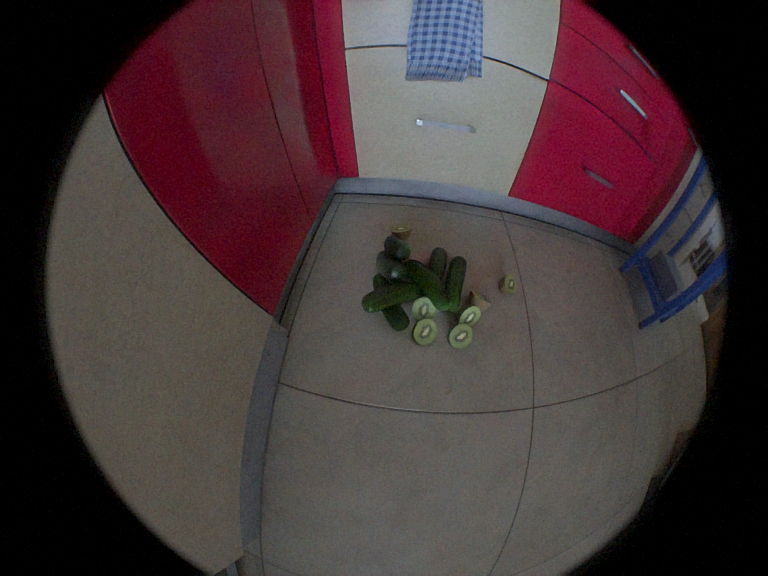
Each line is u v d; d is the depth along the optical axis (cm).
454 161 48.2
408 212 63.5
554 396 32.8
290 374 38.6
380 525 20.7
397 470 28.4
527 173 44.7
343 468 28.5
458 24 14.0
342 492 25.4
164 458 6.4
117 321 6.1
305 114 31.2
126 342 6.9
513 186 49.9
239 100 14.8
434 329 40.7
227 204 20.1
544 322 42.9
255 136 21.0
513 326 43.1
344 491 25.5
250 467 21.9
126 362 6.4
